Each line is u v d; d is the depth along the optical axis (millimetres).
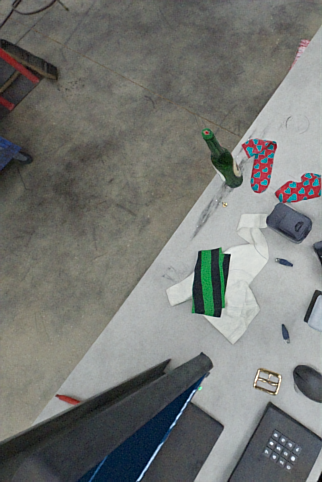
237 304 617
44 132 2006
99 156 1936
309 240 659
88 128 2000
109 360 612
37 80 2110
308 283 633
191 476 536
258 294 633
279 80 2028
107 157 1931
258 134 743
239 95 2012
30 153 1966
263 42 2126
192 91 2042
